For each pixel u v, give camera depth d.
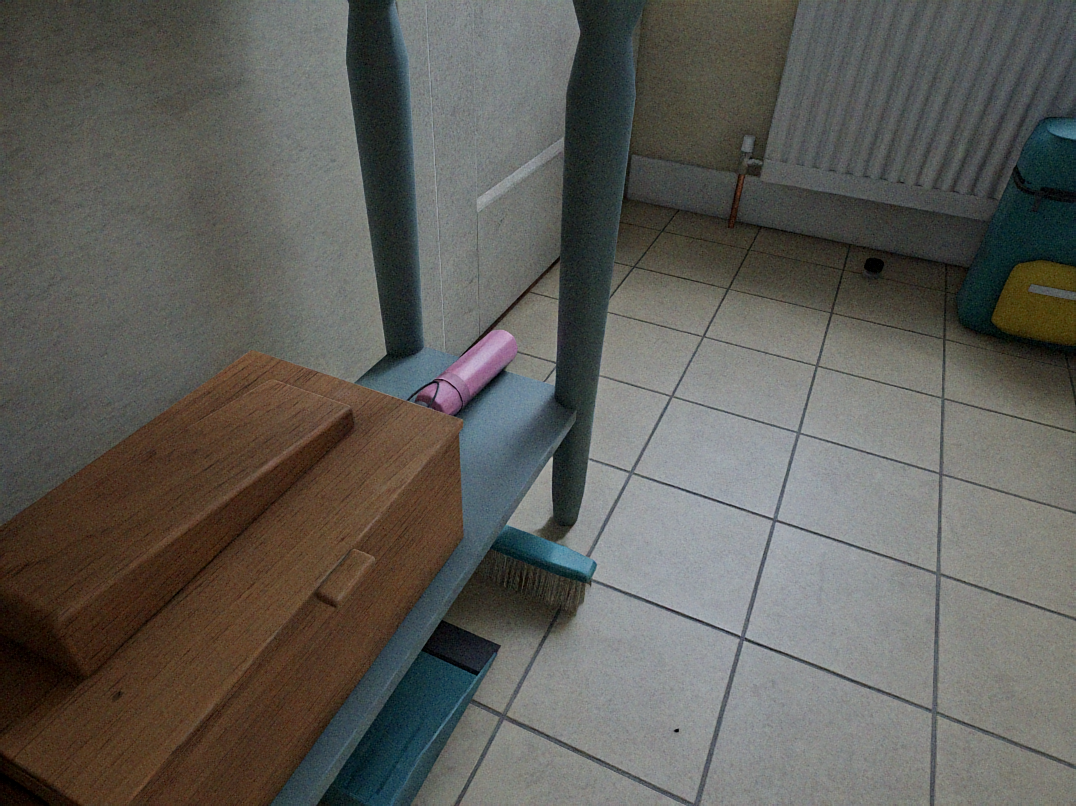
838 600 0.854
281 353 0.795
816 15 1.357
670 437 1.080
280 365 0.615
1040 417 1.145
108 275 0.576
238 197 0.676
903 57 1.337
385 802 0.659
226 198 0.663
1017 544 0.932
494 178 1.172
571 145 0.630
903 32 1.312
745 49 1.512
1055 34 1.223
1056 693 0.767
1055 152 1.136
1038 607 0.856
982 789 0.686
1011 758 0.711
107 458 0.519
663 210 1.749
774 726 0.730
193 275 0.654
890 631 0.823
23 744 0.357
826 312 1.385
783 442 1.079
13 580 0.372
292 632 0.433
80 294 0.559
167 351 0.651
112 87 0.535
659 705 0.744
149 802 0.357
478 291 1.212
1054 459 1.066
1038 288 1.215
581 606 0.837
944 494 1.001
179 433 0.494
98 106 0.530
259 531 0.469
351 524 0.476
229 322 0.711
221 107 0.629
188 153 0.612
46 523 0.410
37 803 0.375
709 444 1.070
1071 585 0.882
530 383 0.841
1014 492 1.008
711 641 0.806
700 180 1.691
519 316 1.342
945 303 1.429
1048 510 0.982
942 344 1.307
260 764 0.443
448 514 0.604
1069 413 1.155
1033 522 0.964
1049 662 0.797
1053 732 0.733
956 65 1.305
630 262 1.527
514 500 0.693
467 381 0.780
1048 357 1.283
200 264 0.657
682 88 1.608
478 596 0.844
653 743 0.712
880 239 1.593
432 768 0.687
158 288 0.623
